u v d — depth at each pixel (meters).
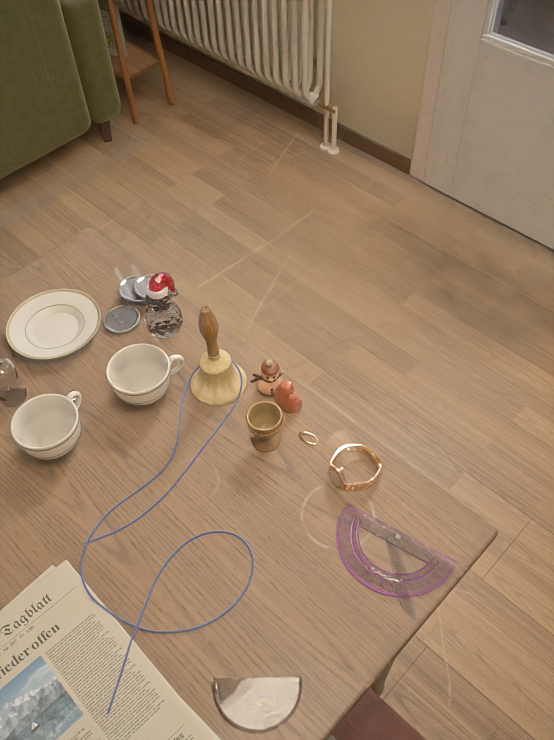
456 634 1.550
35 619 0.832
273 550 0.886
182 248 2.328
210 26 2.619
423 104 2.289
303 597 0.848
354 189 2.480
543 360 1.996
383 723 1.021
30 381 1.061
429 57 2.167
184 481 0.949
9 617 0.834
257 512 0.918
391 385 1.962
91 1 2.279
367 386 1.963
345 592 0.850
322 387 1.966
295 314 2.134
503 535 1.685
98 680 0.788
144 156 2.639
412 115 2.359
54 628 0.825
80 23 2.292
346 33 2.351
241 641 0.820
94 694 0.779
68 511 0.928
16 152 2.376
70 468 0.968
